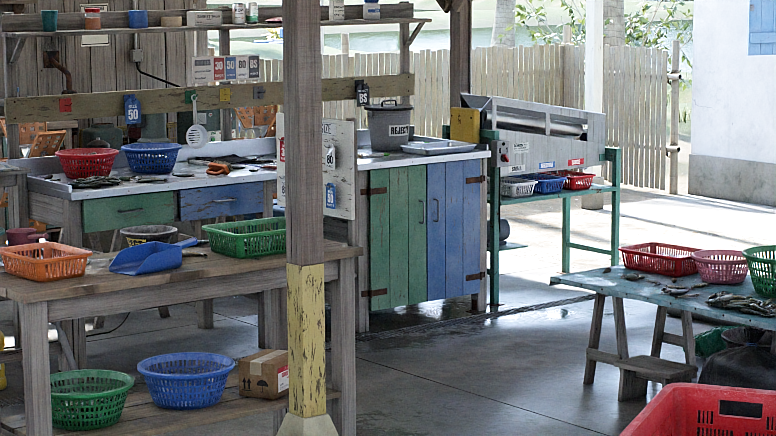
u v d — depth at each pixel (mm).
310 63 5170
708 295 6607
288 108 5211
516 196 8803
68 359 7067
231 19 8164
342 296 5828
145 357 7654
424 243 8294
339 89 8615
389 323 8338
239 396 5820
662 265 7021
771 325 6096
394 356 7644
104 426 5425
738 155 12384
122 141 10484
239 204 7582
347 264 5825
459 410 6721
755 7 11665
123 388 5406
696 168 12717
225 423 6554
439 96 12764
